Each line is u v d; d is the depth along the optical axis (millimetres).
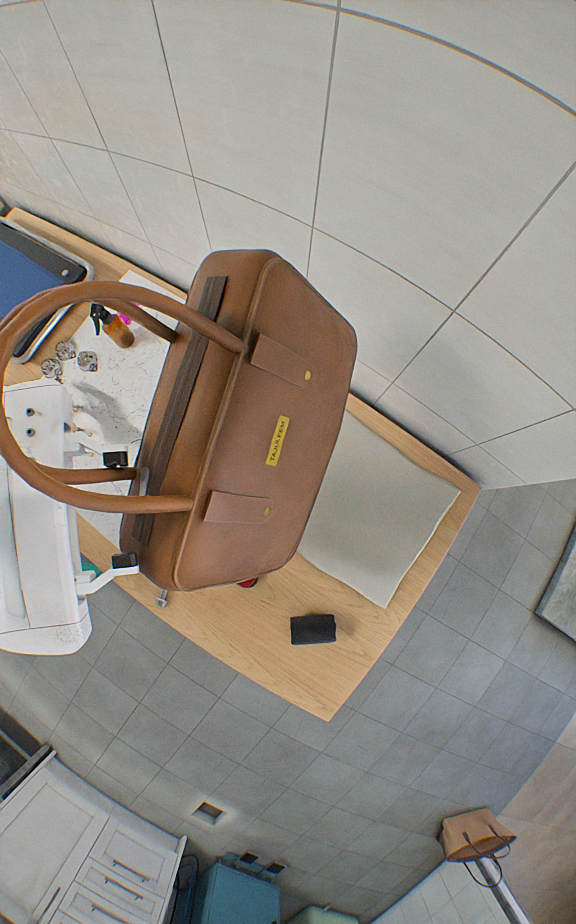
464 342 395
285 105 228
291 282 244
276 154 291
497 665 1455
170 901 1039
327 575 669
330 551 645
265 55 183
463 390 485
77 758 1296
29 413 204
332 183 295
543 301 265
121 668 1407
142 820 1235
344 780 1340
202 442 229
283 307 242
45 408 211
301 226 382
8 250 712
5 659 1369
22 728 1302
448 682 1440
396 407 684
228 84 224
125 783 1287
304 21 143
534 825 1251
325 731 1390
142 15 164
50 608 191
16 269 701
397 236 315
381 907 1140
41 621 187
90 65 236
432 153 207
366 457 704
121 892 743
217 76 219
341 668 639
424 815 1294
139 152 376
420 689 1434
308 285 272
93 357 709
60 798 1038
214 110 263
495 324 335
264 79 207
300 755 1364
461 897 933
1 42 211
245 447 246
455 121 171
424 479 700
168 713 1380
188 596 653
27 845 712
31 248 713
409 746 1379
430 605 1503
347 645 647
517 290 276
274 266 228
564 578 1455
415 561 677
